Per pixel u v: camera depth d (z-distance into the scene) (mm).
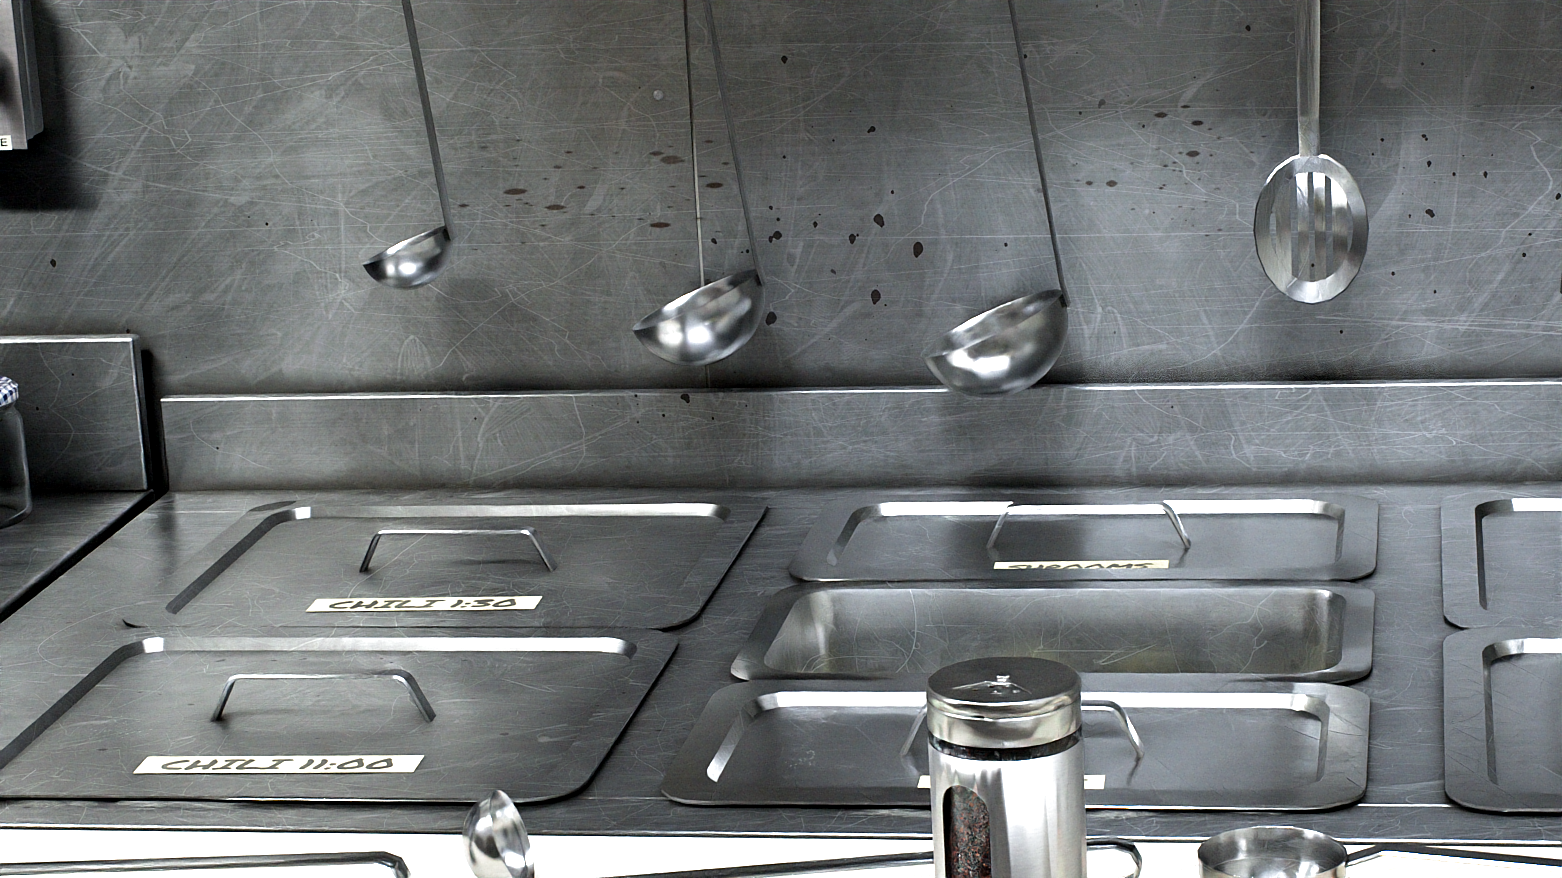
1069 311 2151
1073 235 2139
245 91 2209
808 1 2132
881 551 2045
